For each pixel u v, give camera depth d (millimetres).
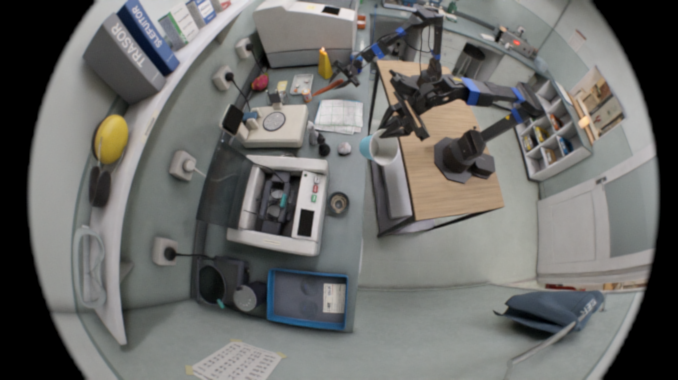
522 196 1607
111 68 119
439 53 602
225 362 265
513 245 1466
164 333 255
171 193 489
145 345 169
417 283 1431
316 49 803
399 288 1426
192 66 451
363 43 989
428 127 769
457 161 640
